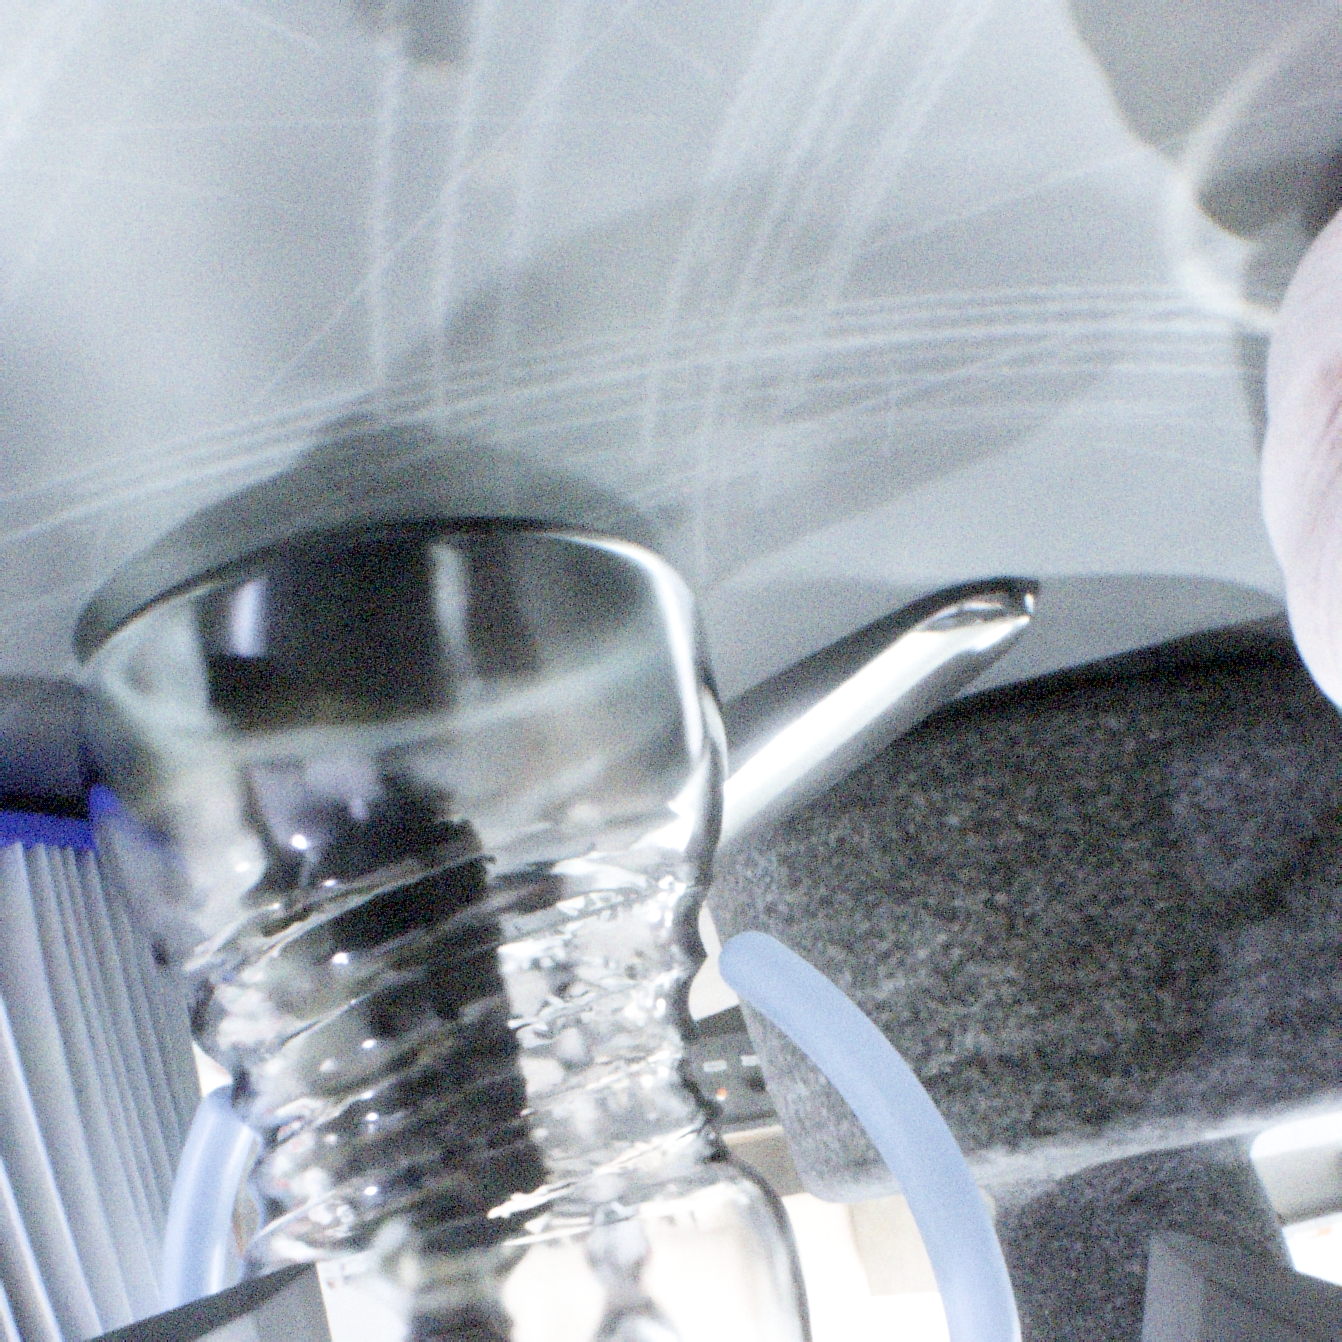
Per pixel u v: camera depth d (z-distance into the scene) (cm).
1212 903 26.7
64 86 8.9
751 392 14.7
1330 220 13.2
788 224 12.0
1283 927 27.1
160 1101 23.9
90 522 14.6
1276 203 12.8
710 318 13.2
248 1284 11.7
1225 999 27.0
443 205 11.0
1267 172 12.3
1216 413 16.9
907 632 21.5
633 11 9.3
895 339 14.2
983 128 11.2
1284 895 27.0
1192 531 20.5
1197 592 23.1
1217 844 26.6
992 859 27.0
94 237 10.4
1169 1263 11.6
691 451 15.7
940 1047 28.2
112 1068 22.9
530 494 16.0
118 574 15.8
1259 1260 10.9
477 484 15.5
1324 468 12.2
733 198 11.5
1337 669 12.8
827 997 16.3
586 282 12.3
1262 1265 10.8
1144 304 14.2
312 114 9.7
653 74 10.0
